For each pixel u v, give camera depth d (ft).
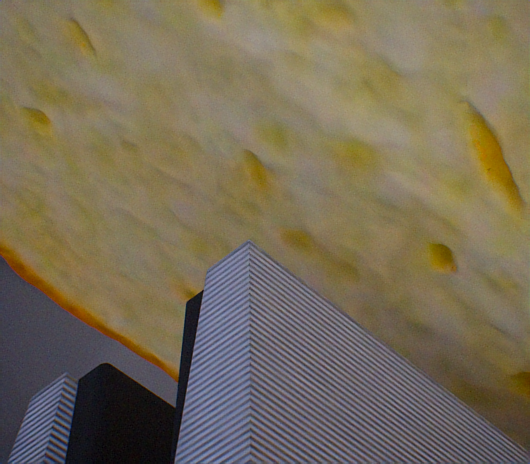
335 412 0.190
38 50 0.421
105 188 0.455
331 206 0.408
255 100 0.392
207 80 0.395
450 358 0.430
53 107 0.439
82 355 0.699
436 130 0.366
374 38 0.354
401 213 0.395
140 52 0.400
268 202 0.421
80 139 0.443
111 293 0.498
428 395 0.215
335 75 0.369
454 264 0.401
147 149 0.431
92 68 0.415
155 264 0.472
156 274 0.476
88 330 0.680
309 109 0.383
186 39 0.388
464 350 0.425
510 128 0.354
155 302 0.490
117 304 0.501
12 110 0.450
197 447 0.178
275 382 0.183
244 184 0.421
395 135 0.374
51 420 0.214
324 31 0.361
